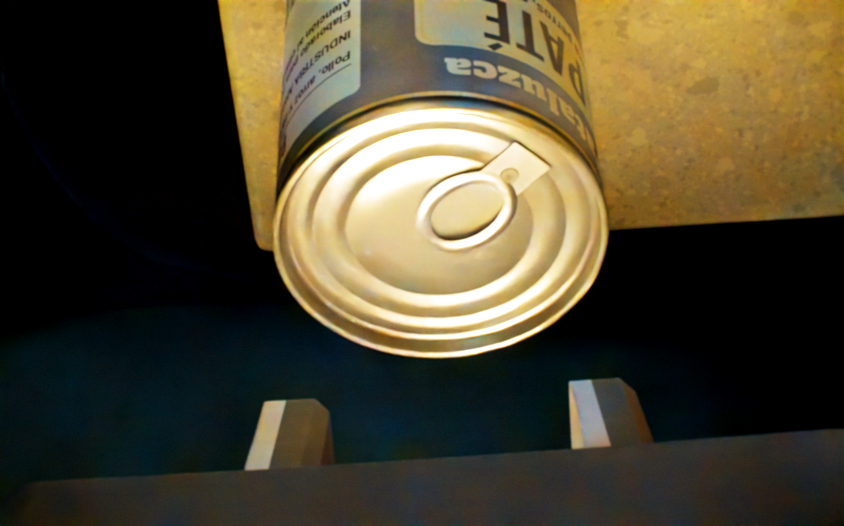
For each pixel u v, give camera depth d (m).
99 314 1.512
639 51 0.537
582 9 0.528
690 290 1.485
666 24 0.531
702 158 0.563
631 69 0.541
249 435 1.404
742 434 1.370
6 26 1.284
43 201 1.575
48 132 1.315
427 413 1.408
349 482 0.202
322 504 0.197
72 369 1.467
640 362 1.431
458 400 1.416
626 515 0.190
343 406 1.419
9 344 1.492
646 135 0.557
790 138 0.558
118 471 1.385
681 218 0.578
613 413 0.252
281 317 1.495
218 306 1.509
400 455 1.379
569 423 1.390
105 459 1.395
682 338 1.447
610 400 0.258
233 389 1.440
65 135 1.310
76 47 1.268
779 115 0.553
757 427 1.373
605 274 1.400
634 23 0.531
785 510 0.188
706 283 1.490
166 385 1.448
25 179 1.559
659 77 0.543
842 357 1.419
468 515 0.192
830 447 0.200
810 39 0.535
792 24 0.532
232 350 1.471
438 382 1.431
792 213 0.577
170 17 1.290
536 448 1.375
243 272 1.410
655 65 0.541
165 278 1.532
